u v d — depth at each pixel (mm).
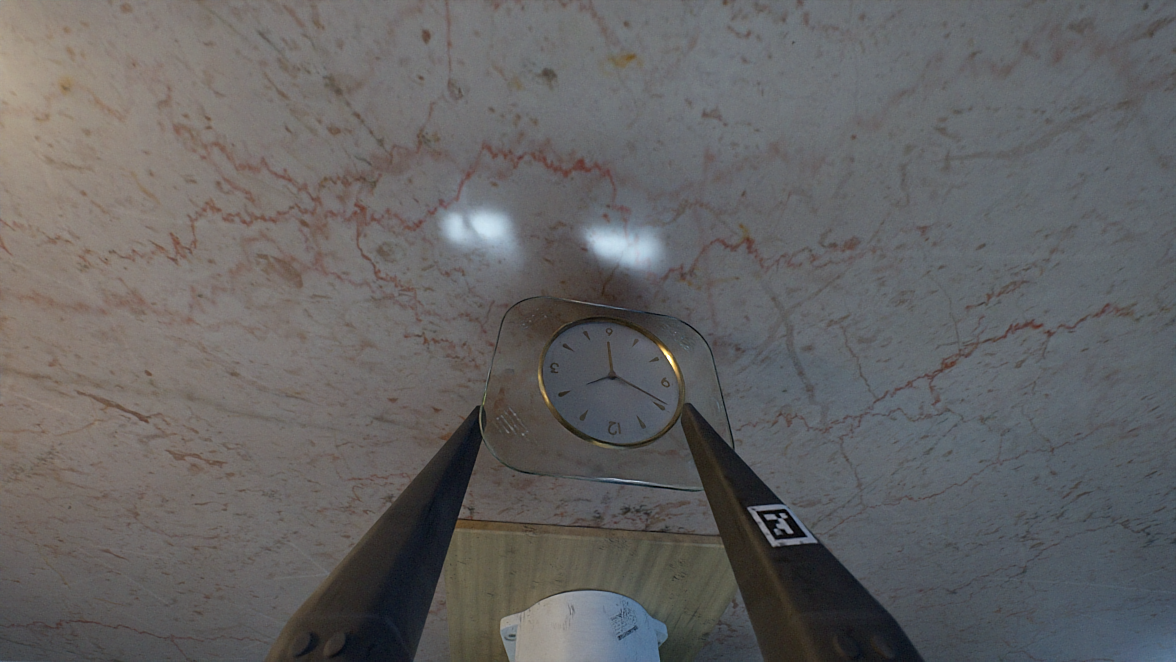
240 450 269
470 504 305
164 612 373
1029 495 317
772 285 217
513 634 380
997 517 331
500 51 161
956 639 446
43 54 157
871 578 375
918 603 402
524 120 173
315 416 256
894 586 384
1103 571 380
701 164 185
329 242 199
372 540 104
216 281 207
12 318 215
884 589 386
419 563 103
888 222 201
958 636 443
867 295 222
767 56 164
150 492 288
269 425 259
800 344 237
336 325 223
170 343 226
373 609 87
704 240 203
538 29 157
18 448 263
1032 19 160
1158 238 209
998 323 234
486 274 209
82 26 153
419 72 164
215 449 268
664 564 334
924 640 446
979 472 301
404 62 162
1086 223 204
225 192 185
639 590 354
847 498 313
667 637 401
